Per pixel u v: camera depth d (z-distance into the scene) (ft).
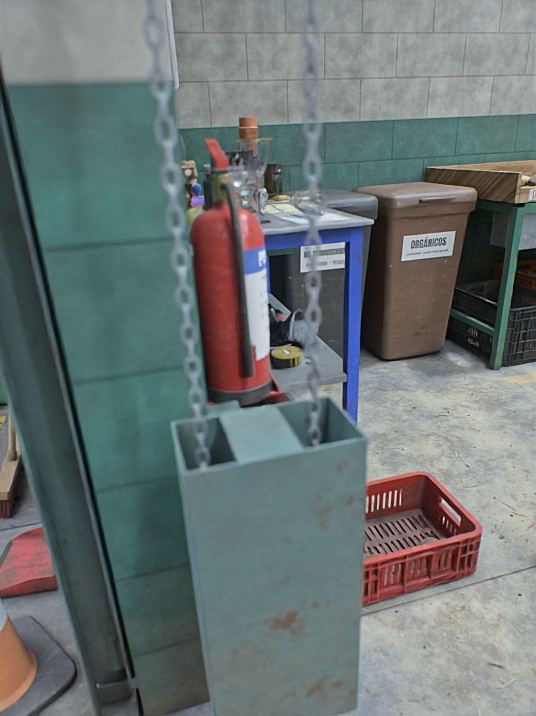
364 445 2.324
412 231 7.975
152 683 3.448
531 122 9.759
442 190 7.835
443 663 3.856
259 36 7.977
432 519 5.217
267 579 2.474
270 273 8.590
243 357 3.327
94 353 2.495
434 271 8.411
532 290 9.168
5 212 2.350
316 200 2.066
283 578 2.500
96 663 3.524
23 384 2.668
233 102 8.229
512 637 4.027
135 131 2.183
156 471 2.838
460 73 9.041
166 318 2.526
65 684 3.765
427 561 4.768
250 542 2.357
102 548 3.008
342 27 8.248
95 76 2.070
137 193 2.276
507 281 7.915
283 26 8.014
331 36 8.254
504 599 4.356
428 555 4.378
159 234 2.368
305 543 2.453
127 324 2.485
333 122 8.768
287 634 2.659
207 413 2.788
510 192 7.477
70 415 2.615
